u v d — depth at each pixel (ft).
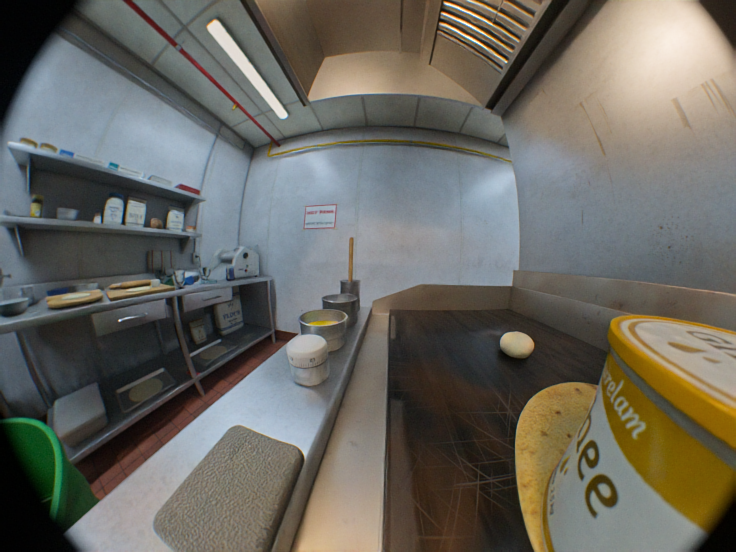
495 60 0.870
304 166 5.385
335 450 0.374
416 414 0.506
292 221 5.591
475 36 0.715
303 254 5.692
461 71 1.395
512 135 1.692
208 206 3.809
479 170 5.264
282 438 0.316
